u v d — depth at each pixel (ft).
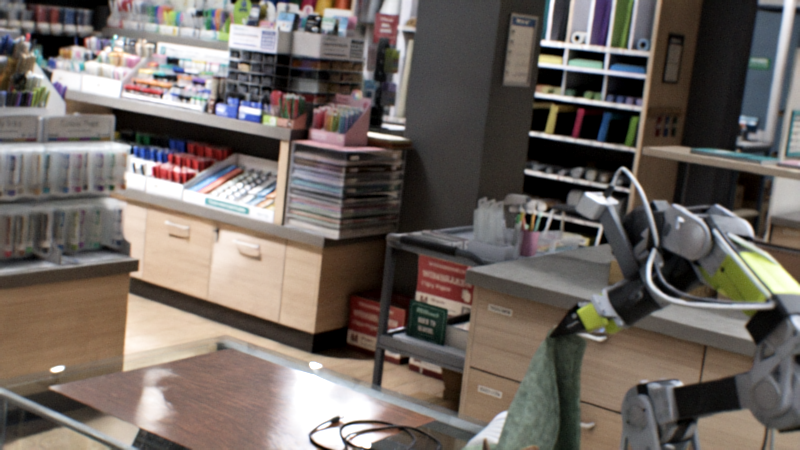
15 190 13.136
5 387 13.182
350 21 18.477
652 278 4.481
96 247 14.037
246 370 6.126
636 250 4.706
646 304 4.655
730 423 8.991
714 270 4.388
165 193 19.239
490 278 10.152
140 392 5.600
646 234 4.627
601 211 4.729
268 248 17.924
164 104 19.131
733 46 25.729
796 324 4.057
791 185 16.907
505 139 17.729
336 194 17.034
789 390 4.097
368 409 5.713
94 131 14.151
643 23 25.116
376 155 18.261
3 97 13.372
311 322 17.488
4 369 13.126
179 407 5.449
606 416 9.631
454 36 17.445
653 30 24.506
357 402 5.801
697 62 26.251
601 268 11.021
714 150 10.937
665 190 26.329
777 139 40.660
